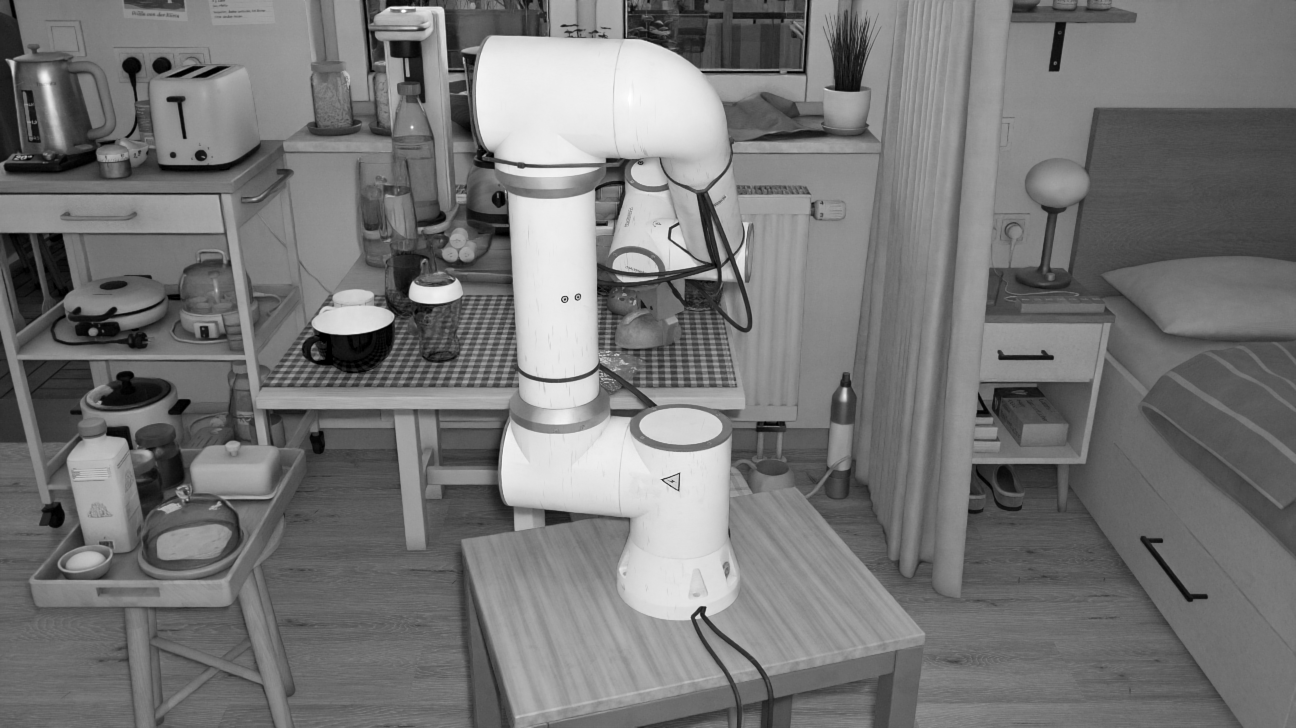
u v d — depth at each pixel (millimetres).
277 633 2058
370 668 2209
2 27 4172
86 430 1679
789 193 2686
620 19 2730
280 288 2839
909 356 2312
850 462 2791
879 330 2642
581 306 1198
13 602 2407
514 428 1268
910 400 2339
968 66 2023
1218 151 2706
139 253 2855
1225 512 2091
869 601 1322
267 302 2806
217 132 2376
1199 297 2515
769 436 3057
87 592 1620
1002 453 2693
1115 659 2242
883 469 2584
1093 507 2701
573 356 1216
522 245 1168
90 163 2473
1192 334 2468
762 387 2871
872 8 2629
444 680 2176
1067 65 2683
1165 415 2207
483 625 1323
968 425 2217
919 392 2276
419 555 2580
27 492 2840
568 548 1425
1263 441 1931
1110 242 2795
